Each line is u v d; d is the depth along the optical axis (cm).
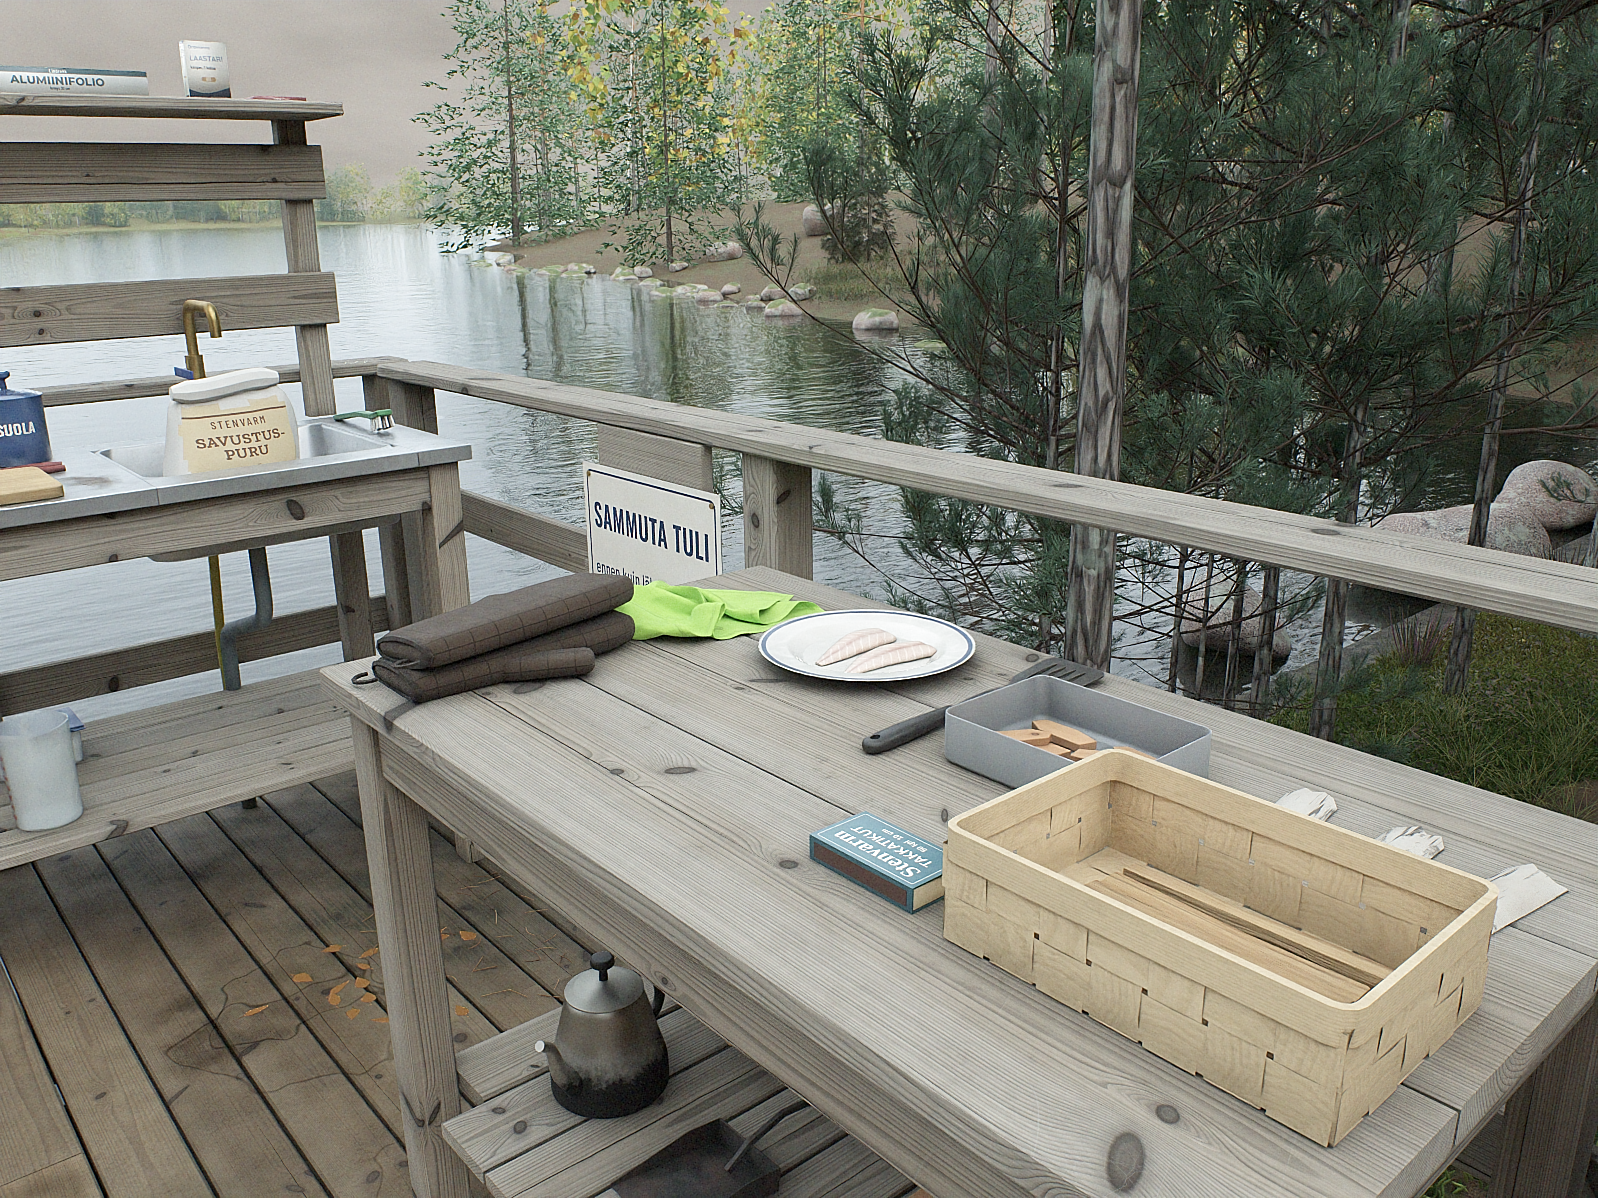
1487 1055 76.5
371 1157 181.2
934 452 172.7
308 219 267.7
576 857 104.5
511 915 244.8
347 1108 191.4
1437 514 651.3
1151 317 342.4
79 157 235.5
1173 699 133.5
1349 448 359.8
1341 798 110.5
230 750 247.7
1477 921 75.8
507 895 252.0
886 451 173.8
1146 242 348.5
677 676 141.9
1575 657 505.5
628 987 154.3
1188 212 358.1
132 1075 198.8
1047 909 81.7
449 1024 158.3
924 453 172.1
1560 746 405.3
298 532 231.9
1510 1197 109.0
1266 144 353.4
